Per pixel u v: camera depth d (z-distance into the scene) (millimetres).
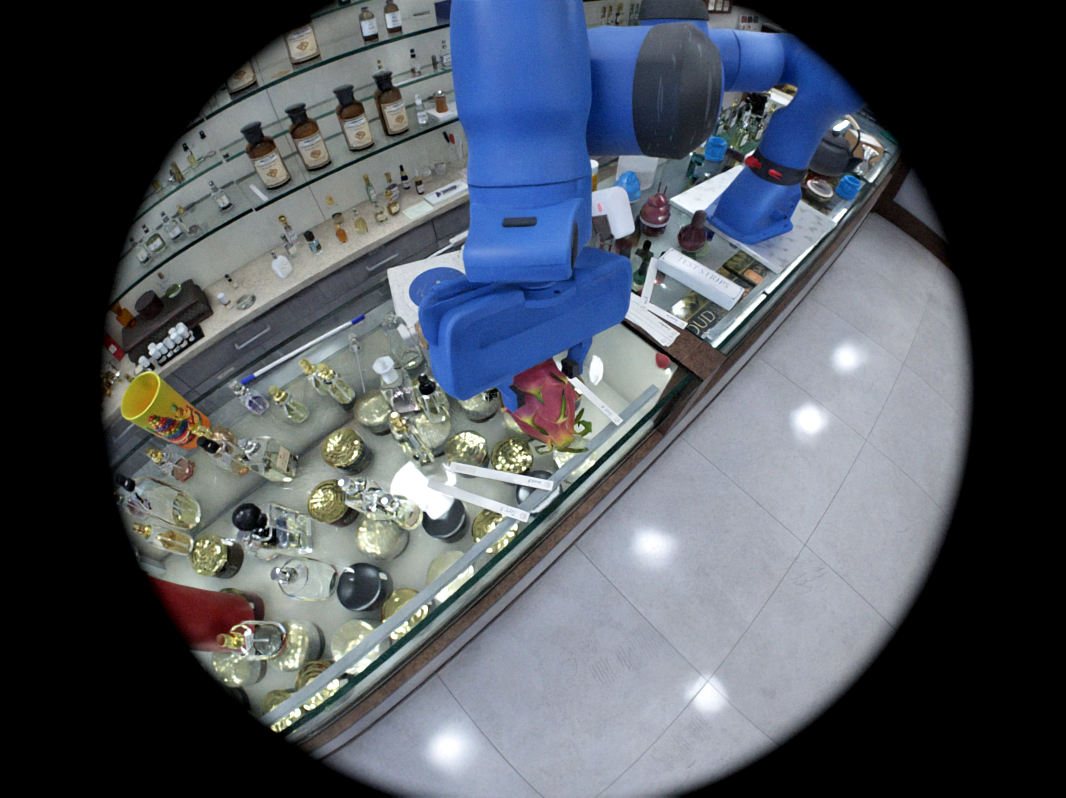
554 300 288
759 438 1491
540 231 218
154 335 1068
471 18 178
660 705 1036
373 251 1416
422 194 1501
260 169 986
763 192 730
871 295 1923
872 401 1574
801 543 1274
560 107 204
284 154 1161
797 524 1310
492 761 960
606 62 236
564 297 292
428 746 977
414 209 1446
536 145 215
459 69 200
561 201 235
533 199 231
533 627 1160
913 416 1530
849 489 1370
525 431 391
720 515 1337
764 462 1438
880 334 1778
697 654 1108
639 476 1320
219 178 1060
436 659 752
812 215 841
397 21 942
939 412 1537
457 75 204
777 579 1215
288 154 1170
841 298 1904
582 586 1223
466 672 1091
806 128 617
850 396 1588
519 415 371
